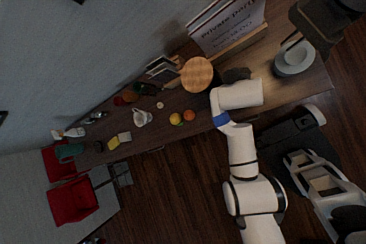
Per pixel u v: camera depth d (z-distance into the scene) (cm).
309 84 52.9
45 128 124.6
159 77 63.1
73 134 118.8
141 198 231.5
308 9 28.0
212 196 172.3
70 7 39.3
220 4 38.2
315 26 28.6
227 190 34.9
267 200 32.3
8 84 59.1
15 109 79.0
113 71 76.4
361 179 111.3
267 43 57.5
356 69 106.2
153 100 87.6
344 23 25.3
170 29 60.9
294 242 137.3
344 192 58.8
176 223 203.0
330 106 115.0
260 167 144.0
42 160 185.7
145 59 76.0
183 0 49.5
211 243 180.0
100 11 43.2
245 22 46.0
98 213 219.3
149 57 75.5
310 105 108.8
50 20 40.8
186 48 73.9
